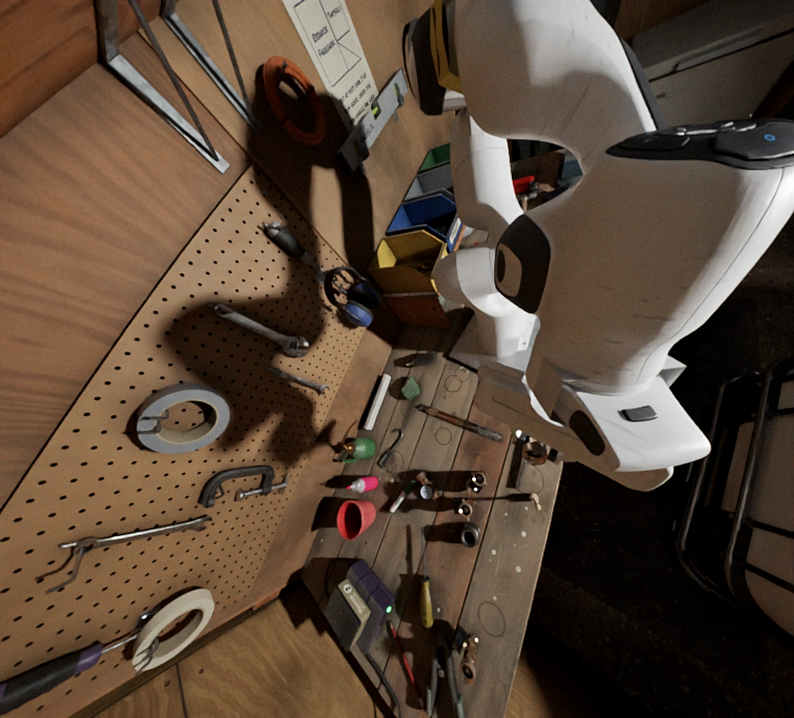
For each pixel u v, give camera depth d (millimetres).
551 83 175
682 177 74
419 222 788
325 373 611
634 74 159
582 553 983
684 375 1046
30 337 232
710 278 84
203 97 305
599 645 850
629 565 898
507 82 182
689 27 900
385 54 557
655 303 97
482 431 616
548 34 155
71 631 286
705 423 949
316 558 708
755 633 694
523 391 230
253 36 333
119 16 210
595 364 134
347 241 600
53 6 157
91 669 309
